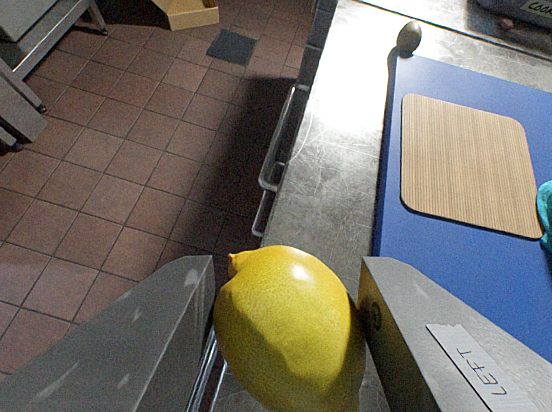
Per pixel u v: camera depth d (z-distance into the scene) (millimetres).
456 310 71
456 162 380
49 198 1172
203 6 1747
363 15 513
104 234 1144
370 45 483
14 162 1214
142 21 1637
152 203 1220
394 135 388
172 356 64
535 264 338
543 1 523
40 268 1066
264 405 84
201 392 627
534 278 331
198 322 83
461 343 60
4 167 1201
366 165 385
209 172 1312
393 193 352
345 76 446
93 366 57
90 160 1261
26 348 966
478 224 346
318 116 408
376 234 339
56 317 1013
